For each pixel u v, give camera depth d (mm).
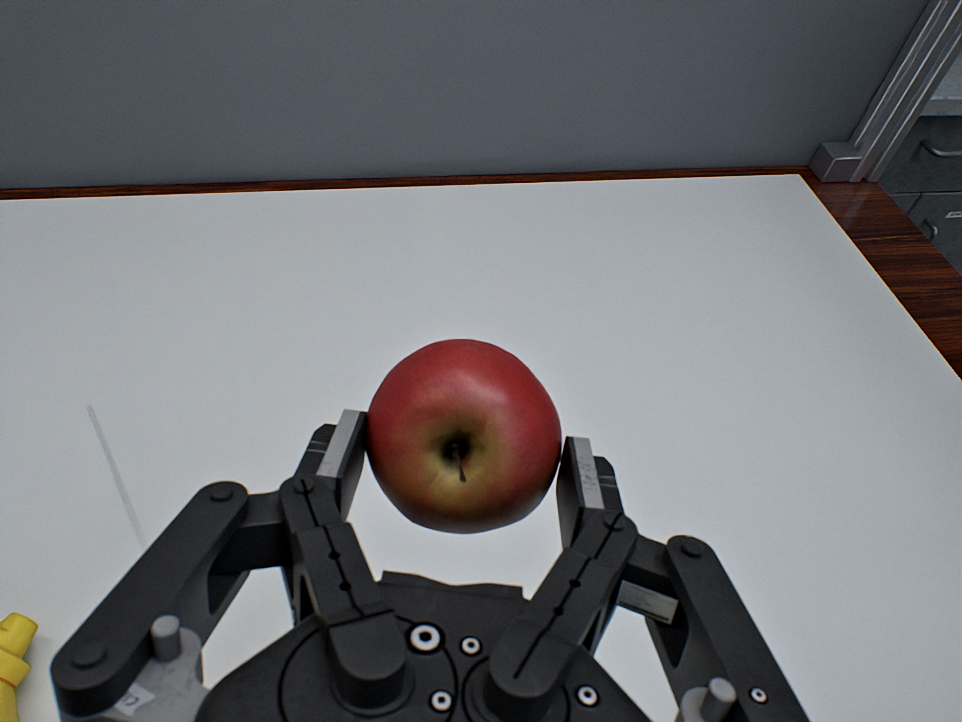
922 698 464
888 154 840
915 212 1146
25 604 450
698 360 645
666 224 775
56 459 519
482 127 755
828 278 740
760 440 591
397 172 781
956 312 725
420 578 148
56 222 685
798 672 467
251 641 448
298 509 161
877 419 619
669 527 529
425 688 123
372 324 636
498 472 191
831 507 554
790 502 554
